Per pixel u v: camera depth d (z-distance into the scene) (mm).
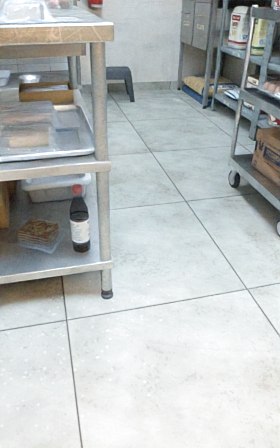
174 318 1222
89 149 1019
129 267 1437
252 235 1632
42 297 1293
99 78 886
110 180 2060
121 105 3320
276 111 1483
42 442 877
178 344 1133
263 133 1749
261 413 946
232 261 1477
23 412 940
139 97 3565
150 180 2068
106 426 914
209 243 1577
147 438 891
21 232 1260
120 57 3575
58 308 1250
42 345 1121
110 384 1014
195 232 1645
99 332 1168
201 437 894
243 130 2809
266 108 1549
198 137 2659
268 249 1547
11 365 1058
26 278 1153
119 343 1133
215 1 2802
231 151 1913
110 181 2050
